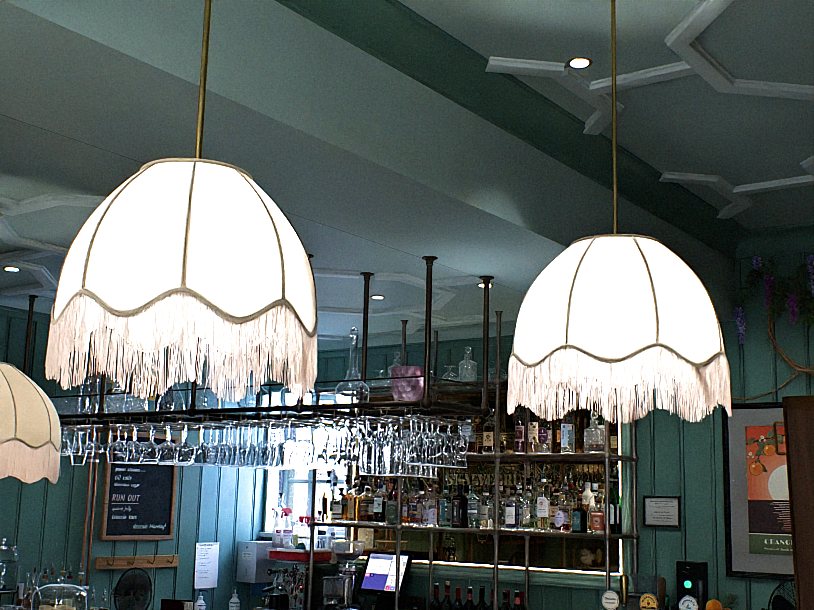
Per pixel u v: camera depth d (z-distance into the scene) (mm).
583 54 3611
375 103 3341
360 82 3287
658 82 3831
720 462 5814
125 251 1675
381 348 7299
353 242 4721
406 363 7168
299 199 3739
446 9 3309
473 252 4457
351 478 7253
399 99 3449
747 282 5785
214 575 7274
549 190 4237
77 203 4110
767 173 4829
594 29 3420
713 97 3956
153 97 2817
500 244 4308
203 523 7241
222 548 7363
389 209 3836
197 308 1638
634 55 3608
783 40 3462
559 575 6233
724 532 5740
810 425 3724
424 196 3661
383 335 7232
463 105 3746
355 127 3247
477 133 3826
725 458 5778
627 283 2530
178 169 1777
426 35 3450
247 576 7364
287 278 1747
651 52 3581
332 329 7146
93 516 6493
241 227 1724
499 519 6225
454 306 6191
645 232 4979
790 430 3763
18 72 2673
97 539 6534
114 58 2571
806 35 3422
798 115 4113
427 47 3504
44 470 4049
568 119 4175
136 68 2628
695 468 5890
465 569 6608
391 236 4225
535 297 2667
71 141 3466
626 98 3989
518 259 4562
